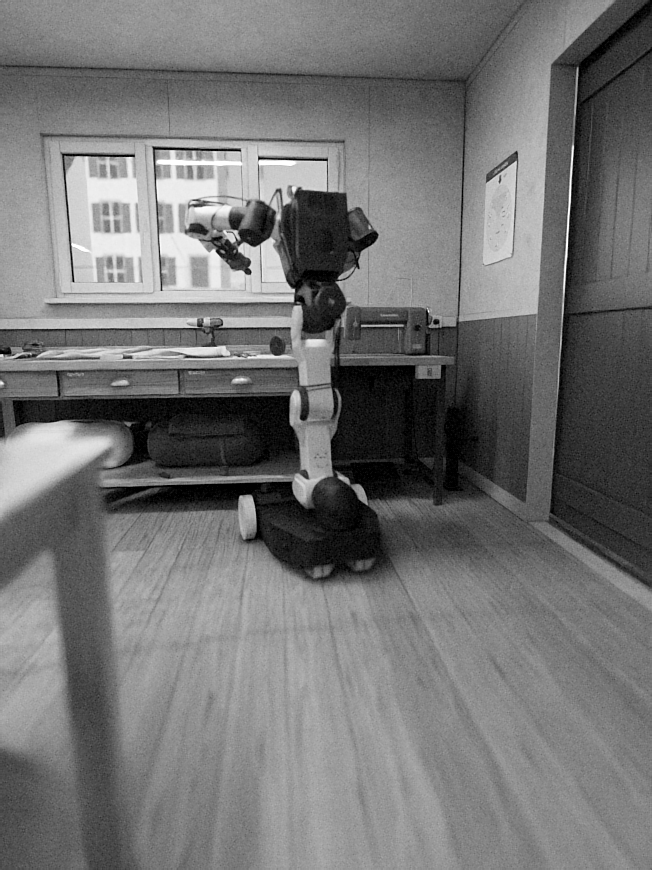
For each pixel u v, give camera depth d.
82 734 0.828
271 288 3.443
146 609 1.822
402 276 3.489
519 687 1.397
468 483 3.384
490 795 1.066
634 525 2.059
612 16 1.960
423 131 3.348
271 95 3.232
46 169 3.222
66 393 2.607
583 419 2.421
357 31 2.765
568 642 1.603
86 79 3.124
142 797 1.073
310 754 1.177
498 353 2.940
